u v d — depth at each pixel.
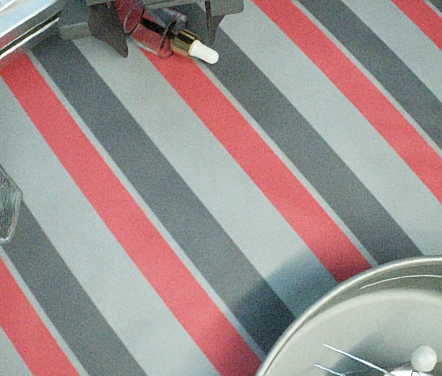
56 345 0.401
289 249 0.430
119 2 0.498
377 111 0.469
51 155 0.448
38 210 0.434
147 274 0.420
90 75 0.473
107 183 0.442
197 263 0.424
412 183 0.450
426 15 0.505
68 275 0.418
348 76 0.479
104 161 0.448
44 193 0.438
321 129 0.462
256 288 0.419
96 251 0.425
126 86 0.470
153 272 0.421
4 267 0.418
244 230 0.433
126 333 0.406
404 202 0.444
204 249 0.428
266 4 0.501
